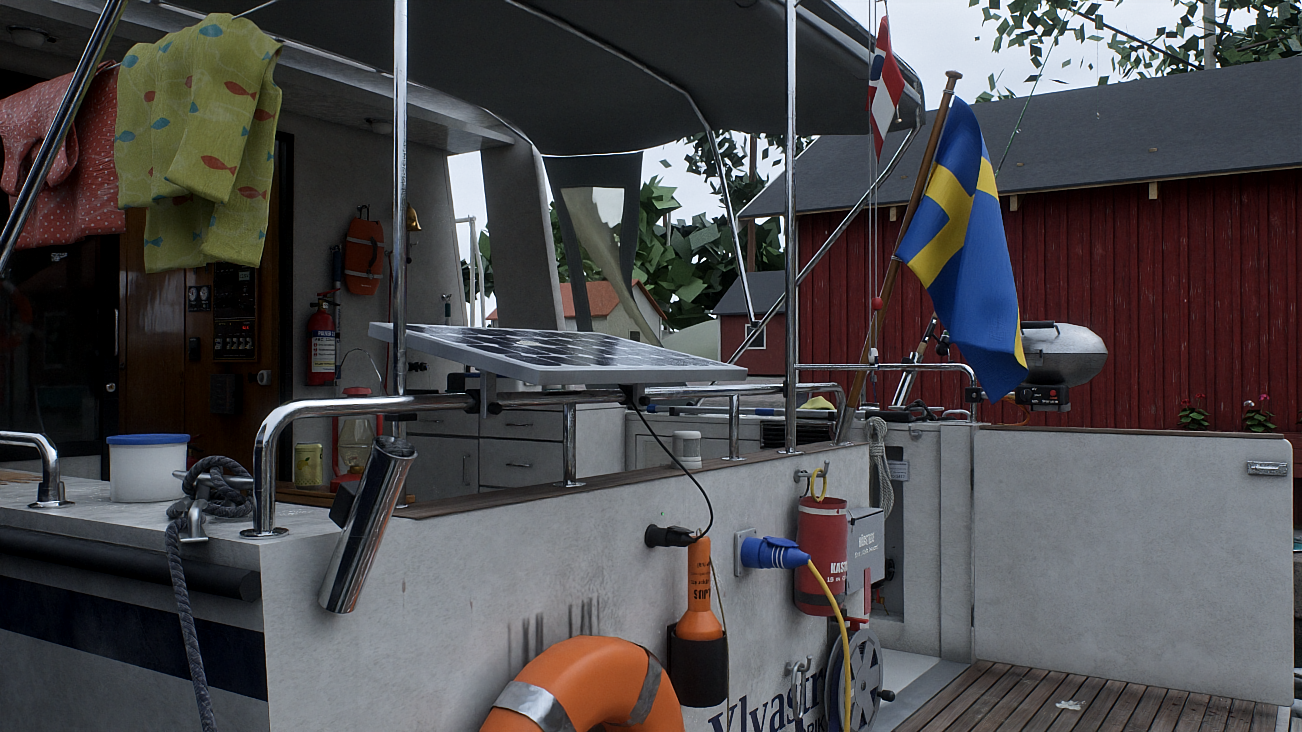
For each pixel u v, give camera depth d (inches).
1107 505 122.21
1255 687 113.81
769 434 150.04
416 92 163.69
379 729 50.06
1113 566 121.79
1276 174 246.44
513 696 54.28
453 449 166.13
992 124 324.16
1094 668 122.82
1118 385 266.09
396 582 51.03
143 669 49.91
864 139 350.91
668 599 71.99
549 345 62.71
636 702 60.20
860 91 141.53
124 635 50.64
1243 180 250.37
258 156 65.71
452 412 166.33
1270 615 113.10
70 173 77.86
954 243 94.49
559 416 153.45
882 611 145.00
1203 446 116.79
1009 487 128.37
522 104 164.41
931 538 136.31
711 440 156.00
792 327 90.31
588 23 130.66
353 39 136.12
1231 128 263.34
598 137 170.48
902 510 145.55
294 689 45.97
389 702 50.61
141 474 58.16
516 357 54.36
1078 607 123.86
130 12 126.70
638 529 68.92
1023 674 128.20
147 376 183.24
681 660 69.64
